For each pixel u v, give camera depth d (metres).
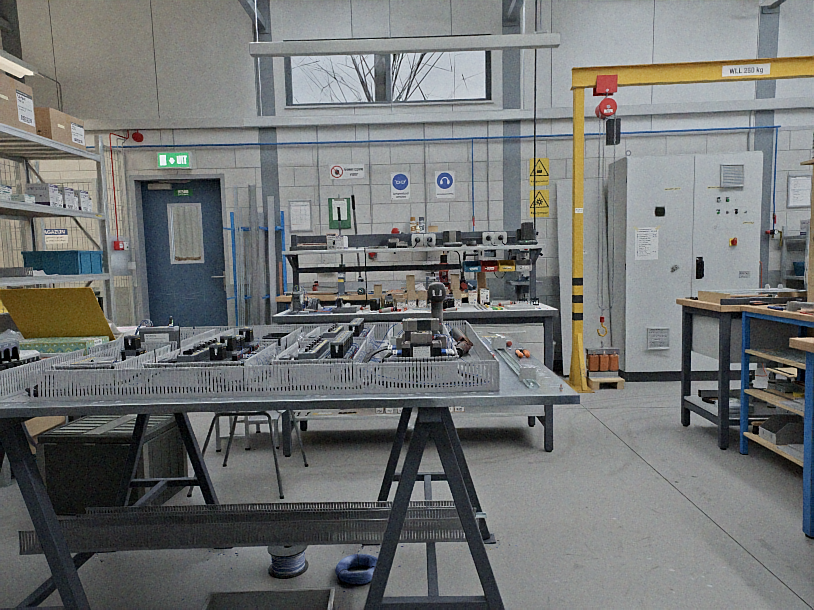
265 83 6.013
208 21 5.977
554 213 6.084
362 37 5.964
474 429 4.201
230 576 2.339
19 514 3.001
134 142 6.093
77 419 3.199
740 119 5.975
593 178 6.047
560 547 2.499
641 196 5.443
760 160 5.399
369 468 3.475
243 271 6.088
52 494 2.958
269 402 1.503
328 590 1.924
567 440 3.911
